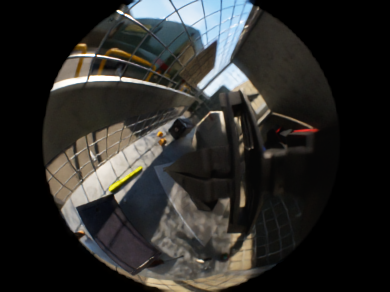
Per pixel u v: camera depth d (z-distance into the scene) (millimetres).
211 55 268
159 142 395
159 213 194
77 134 57
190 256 115
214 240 203
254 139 54
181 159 86
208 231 222
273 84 371
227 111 71
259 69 379
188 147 563
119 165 204
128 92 123
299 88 160
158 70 1400
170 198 248
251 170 65
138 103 179
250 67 448
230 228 56
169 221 192
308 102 141
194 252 133
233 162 68
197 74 372
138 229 121
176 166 92
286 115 451
